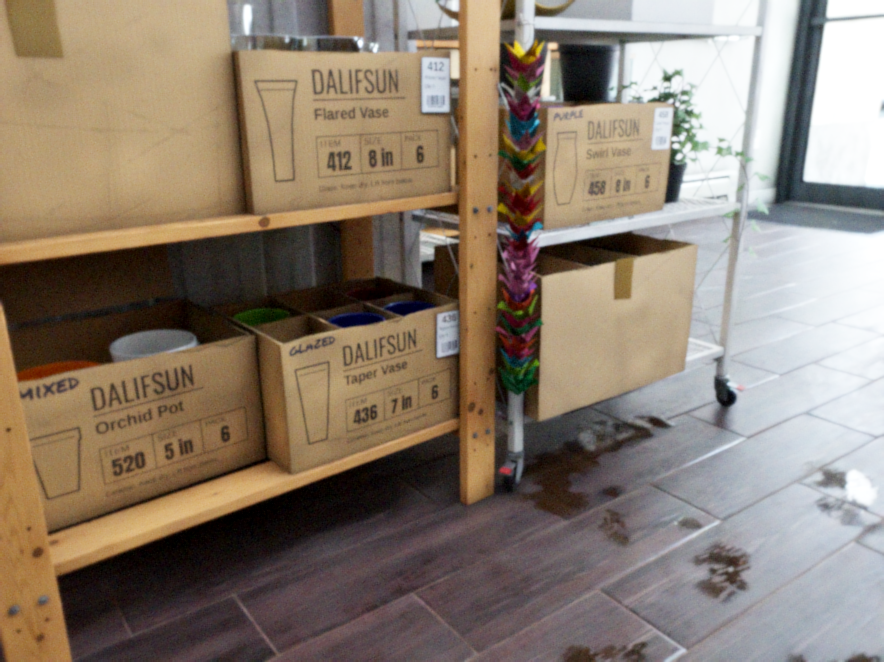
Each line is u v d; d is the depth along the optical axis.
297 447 1.185
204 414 1.157
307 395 1.173
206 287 1.463
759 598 1.162
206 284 1.461
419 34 1.478
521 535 1.327
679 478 1.512
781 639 1.078
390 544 1.306
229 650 1.069
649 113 1.502
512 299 1.313
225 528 1.362
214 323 1.281
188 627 1.116
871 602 1.153
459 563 1.253
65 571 0.994
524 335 1.388
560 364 1.413
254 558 1.274
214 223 1.006
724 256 3.396
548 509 1.405
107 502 1.094
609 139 1.452
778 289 2.856
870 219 4.169
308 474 1.200
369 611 1.144
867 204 4.463
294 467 1.192
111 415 1.065
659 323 1.553
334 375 1.194
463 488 1.419
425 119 1.187
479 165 1.240
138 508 1.107
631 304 1.485
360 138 1.122
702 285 2.924
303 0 1.442
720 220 4.261
